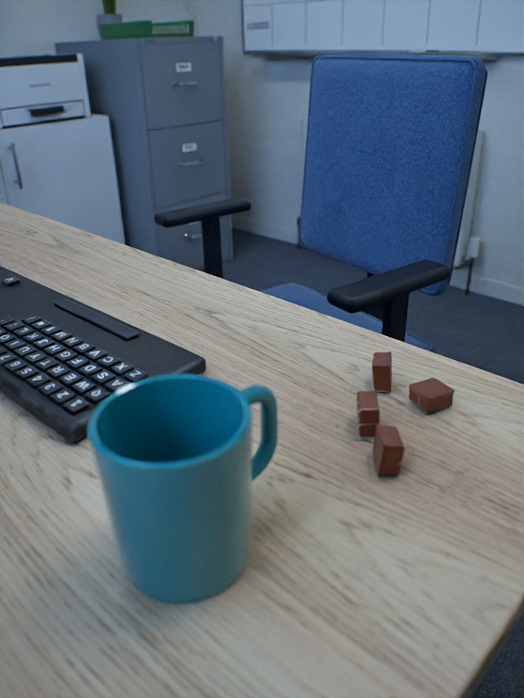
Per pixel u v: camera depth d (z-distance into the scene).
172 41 2.314
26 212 1.026
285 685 0.263
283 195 3.118
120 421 0.316
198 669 0.271
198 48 2.415
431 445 0.417
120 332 0.547
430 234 1.092
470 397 0.471
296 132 2.906
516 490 0.373
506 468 0.393
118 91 2.370
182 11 2.994
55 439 0.433
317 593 0.308
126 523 0.281
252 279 2.717
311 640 0.283
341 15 2.484
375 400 0.425
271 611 0.298
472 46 2.158
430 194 1.067
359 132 1.159
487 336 2.159
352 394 0.479
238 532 0.301
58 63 2.189
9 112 2.112
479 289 2.514
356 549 0.334
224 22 2.966
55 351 0.516
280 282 2.676
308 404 0.468
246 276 2.752
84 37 2.662
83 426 0.427
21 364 0.496
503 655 1.039
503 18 2.047
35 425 0.450
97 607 0.302
